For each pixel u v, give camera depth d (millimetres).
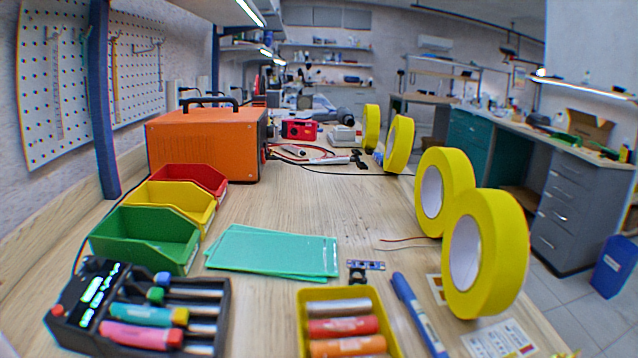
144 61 628
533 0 3052
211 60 1304
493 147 2459
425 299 306
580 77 1785
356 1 5431
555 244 1584
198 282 280
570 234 1450
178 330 201
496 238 214
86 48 385
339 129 964
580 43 1698
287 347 241
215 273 332
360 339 230
